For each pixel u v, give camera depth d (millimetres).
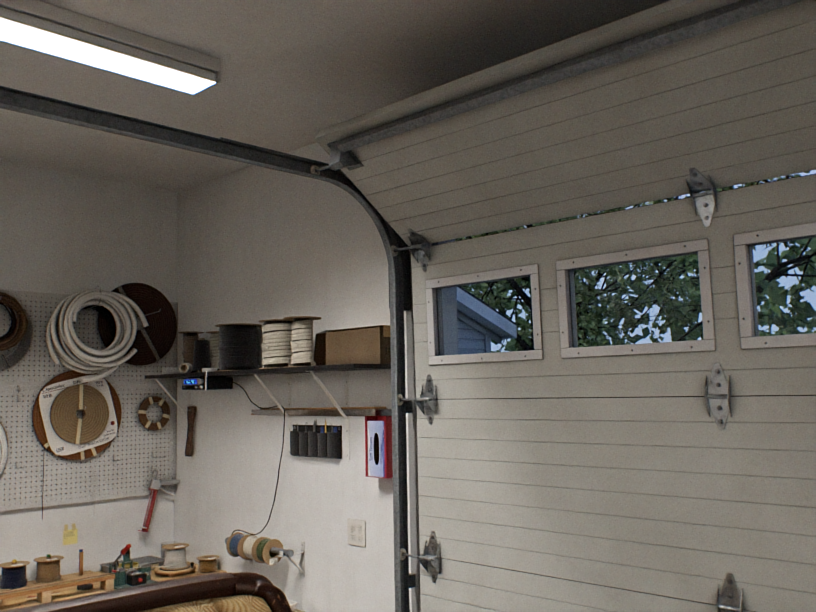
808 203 2235
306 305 3903
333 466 3696
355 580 3549
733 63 2060
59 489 4159
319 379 3539
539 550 2800
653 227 2557
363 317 3615
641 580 2530
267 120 3600
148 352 4546
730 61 2058
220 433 4354
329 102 3392
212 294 4491
